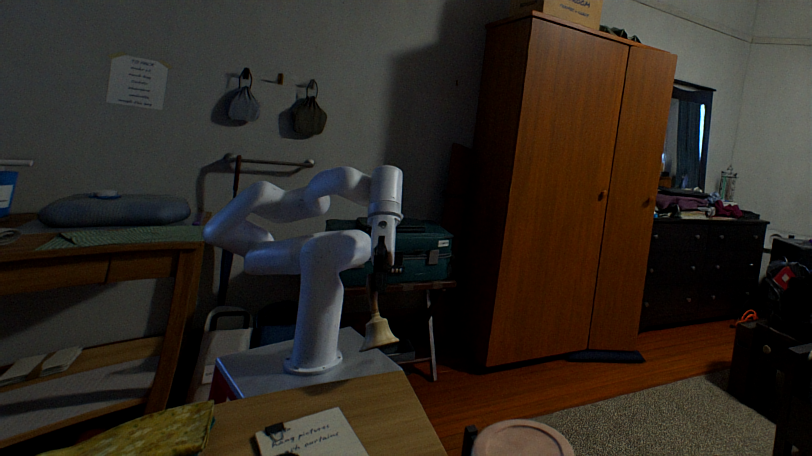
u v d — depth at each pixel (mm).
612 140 2789
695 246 3532
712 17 4031
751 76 4340
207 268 2283
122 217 1864
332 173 1156
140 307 2182
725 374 2908
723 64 4178
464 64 2864
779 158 4241
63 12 1988
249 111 2257
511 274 2503
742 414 2481
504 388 2411
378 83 2608
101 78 2040
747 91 4350
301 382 1065
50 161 2009
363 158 2607
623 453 2033
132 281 2157
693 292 3574
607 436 2133
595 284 2950
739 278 3872
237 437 819
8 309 2032
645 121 2837
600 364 2808
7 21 1944
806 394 1990
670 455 2065
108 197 1912
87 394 1831
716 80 4152
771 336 2509
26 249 1622
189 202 2218
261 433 822
